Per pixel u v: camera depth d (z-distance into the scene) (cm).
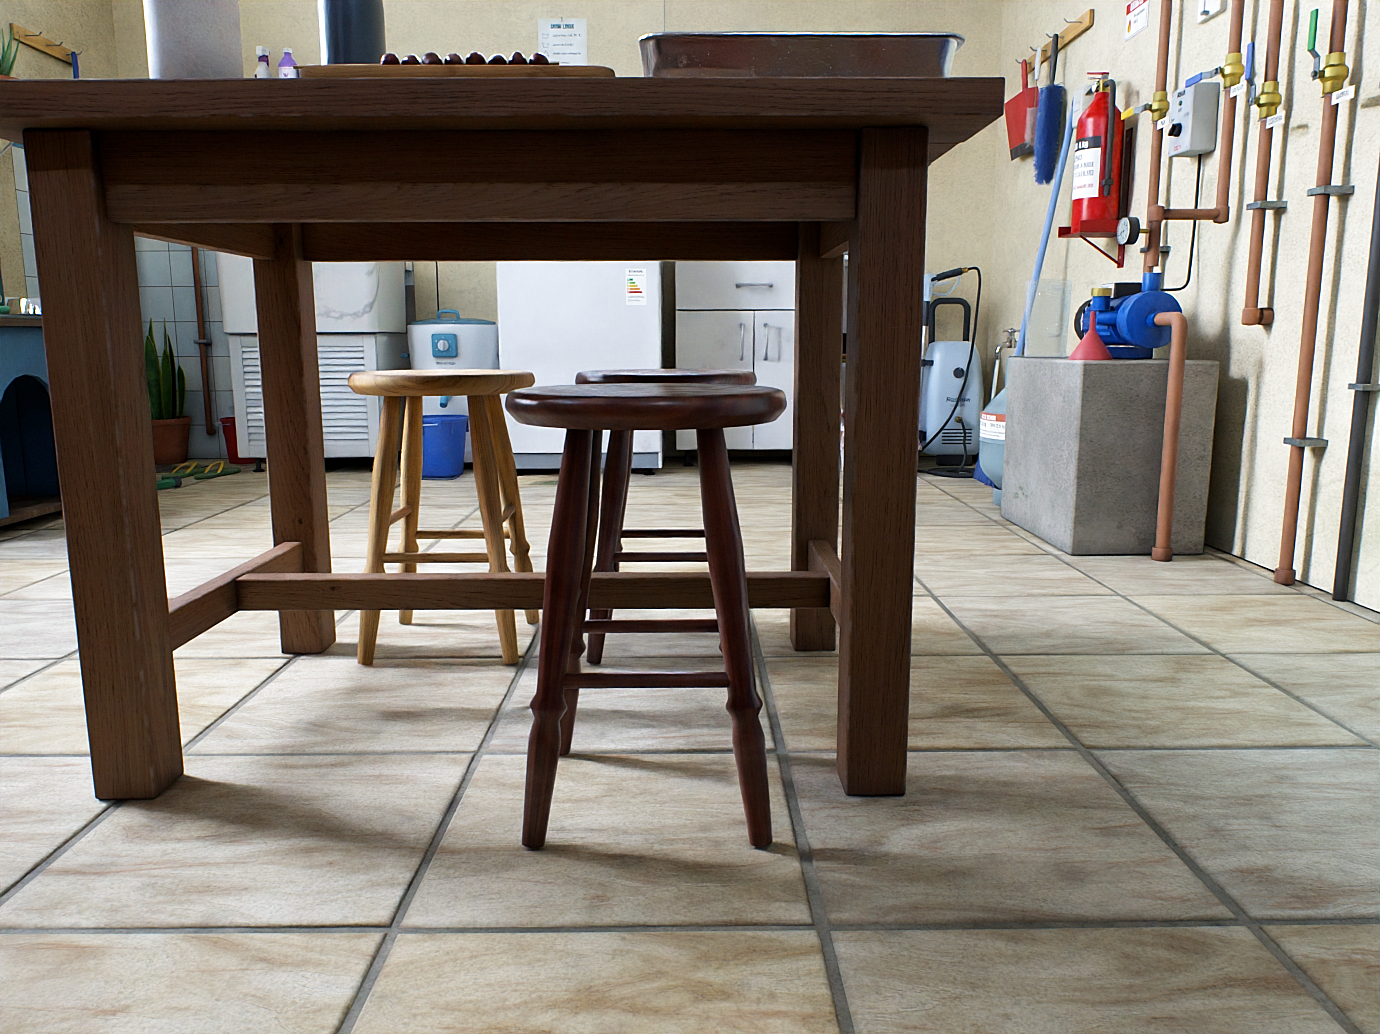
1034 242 372.1
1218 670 155.1
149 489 111.1
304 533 160.8
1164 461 227.6
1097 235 297.9
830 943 85.9
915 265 102.8
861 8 407.2
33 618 185.9
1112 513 234.7
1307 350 200.7
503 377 153.8
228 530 271.7
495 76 97.1
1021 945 85.0
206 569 225.2
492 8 406.0
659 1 406.1
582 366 368.0
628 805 110.8
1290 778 117.0
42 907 90.8
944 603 195.5
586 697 144.3
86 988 79.5
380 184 102.4
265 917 89.3
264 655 163.7
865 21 408.0
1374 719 135.0
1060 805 110.5
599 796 113.0
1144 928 87.3
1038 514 257.0
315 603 137.3
